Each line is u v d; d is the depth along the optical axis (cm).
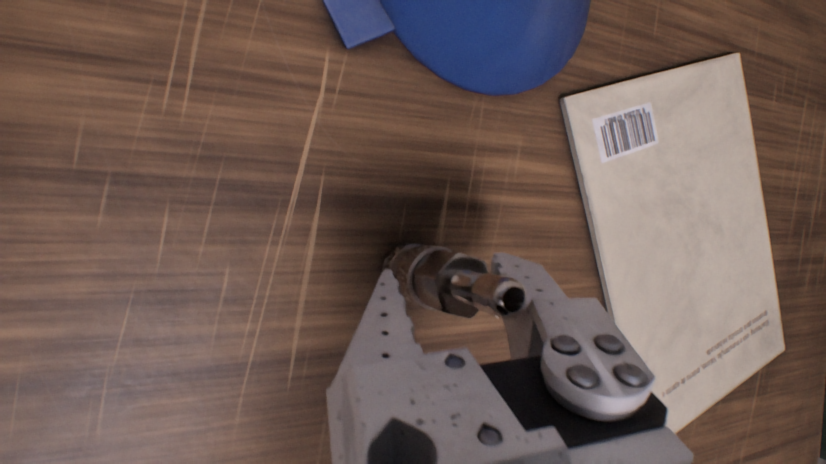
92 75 14.4
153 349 15.4
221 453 16.4
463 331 20.4
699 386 26.7
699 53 26.2
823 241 32.8
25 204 13.8
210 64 15.8
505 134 20.9
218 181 16.0
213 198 16.0
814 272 32.5
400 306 13.1
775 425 31.2
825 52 32.0
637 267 24.1
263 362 16.9
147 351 15.3
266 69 16.5
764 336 29.3
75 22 14.1
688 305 25.9
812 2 31.1
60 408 14.4
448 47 18.0
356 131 18.0
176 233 15.6
